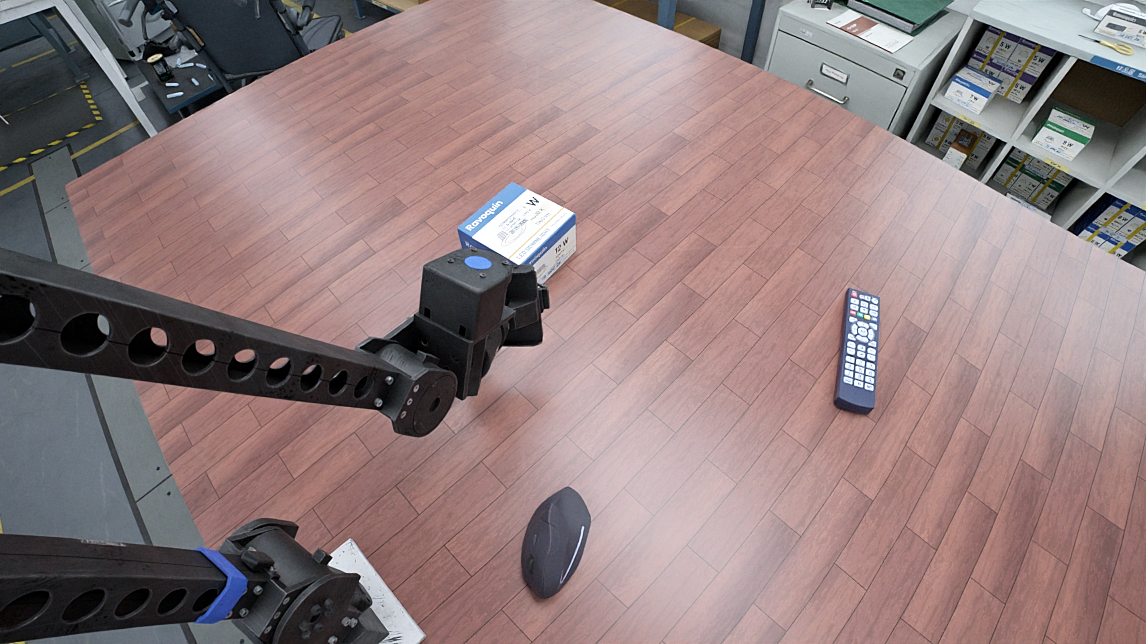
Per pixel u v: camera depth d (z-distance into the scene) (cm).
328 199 85.3
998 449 55.9
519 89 102.8
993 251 75.0
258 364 25.1
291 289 74.0
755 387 62.8
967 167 154.6
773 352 65.6
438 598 49.7
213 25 154.1
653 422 60.6
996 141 155.3
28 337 14.7
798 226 78.6
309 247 78.9
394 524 54.2
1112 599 45.2
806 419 60.0
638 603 49.0
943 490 53.6
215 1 145.5
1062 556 48.0
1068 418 57.5
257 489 56.3
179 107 218.3
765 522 53.1
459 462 58.4
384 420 61.6
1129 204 115.8
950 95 132.2
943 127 154.2
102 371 17.5
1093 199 114.6
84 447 137.3
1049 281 71.0
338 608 37.6
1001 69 131.7
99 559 21.1
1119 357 62.4
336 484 56.9
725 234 77.8
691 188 83.9
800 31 135.0
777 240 76.9
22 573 17.1
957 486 53.7
